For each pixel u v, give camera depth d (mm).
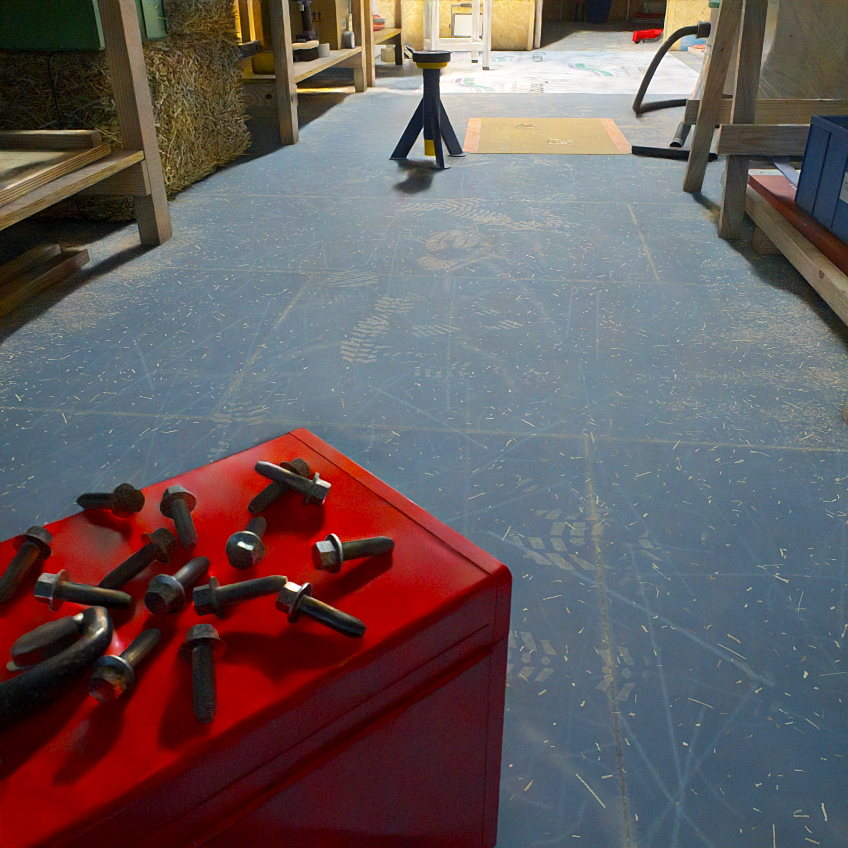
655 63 3011
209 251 1737
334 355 1267
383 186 2237
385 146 2733
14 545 448
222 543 468
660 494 928
